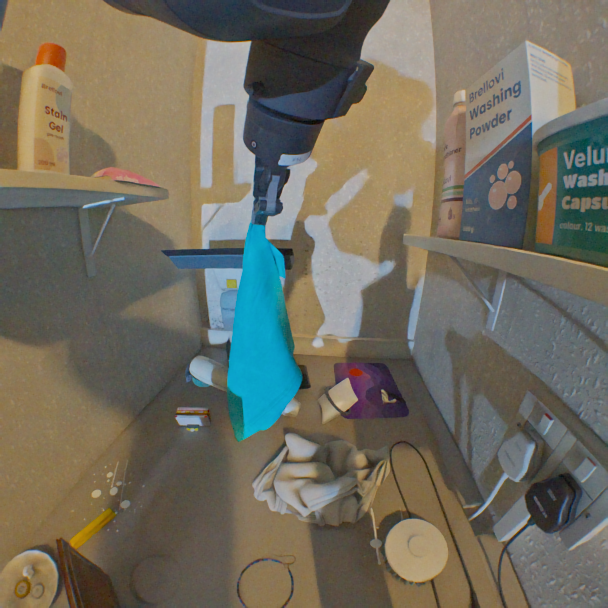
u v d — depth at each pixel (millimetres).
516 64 115
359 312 660
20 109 116
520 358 252
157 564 177
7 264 175
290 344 419
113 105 279
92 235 306
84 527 188
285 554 215
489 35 214
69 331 275
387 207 562
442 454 353
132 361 418
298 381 387
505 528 187
